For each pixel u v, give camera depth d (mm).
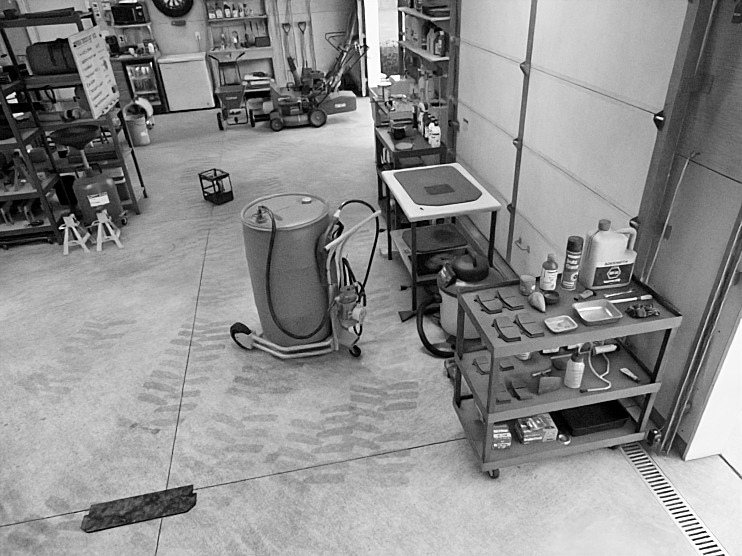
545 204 3358
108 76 4874
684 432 2455
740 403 2331
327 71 9610
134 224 5112
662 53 2181
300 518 2334
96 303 3929
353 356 3262
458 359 2459
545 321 2082
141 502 2435
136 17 8289
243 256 4444
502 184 3977
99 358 3369
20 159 4502
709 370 2245
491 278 3103
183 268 4319
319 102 7755
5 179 4585
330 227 2895
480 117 4213
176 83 8688
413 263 3416
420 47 5170
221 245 4638
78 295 4039
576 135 2896
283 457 2625
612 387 2272
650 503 2312
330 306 2924
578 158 2909
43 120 4880
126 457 2674
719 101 1999
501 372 2387
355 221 4922
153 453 2688
